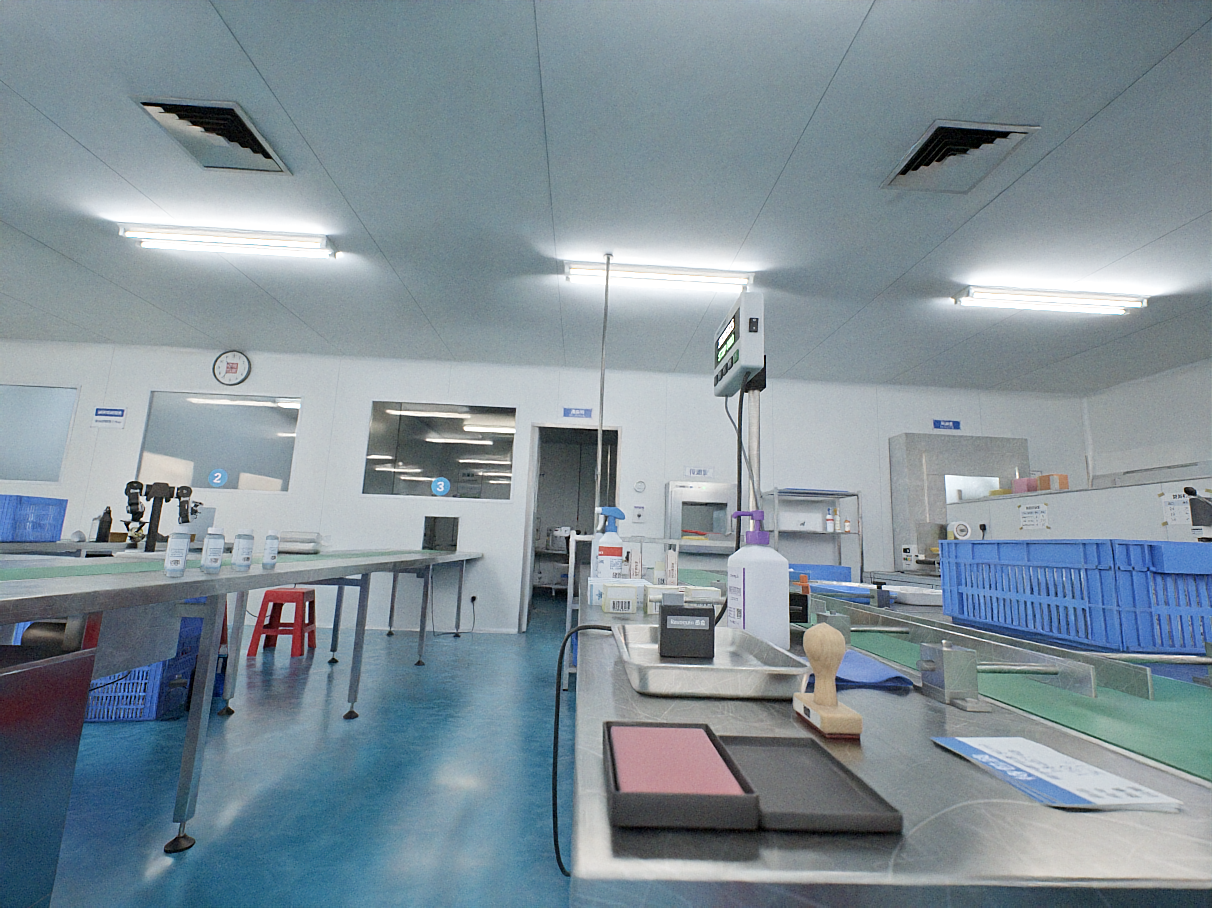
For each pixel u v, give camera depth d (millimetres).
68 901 1337
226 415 7402
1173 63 2051
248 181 2964
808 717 429
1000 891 234
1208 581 826
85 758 2153
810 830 269
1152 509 2725
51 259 3935
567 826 1784
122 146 2729
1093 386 5836
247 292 4353
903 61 2087
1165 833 280
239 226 3408
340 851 1593
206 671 1646
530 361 5754
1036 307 3927
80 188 3085
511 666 4008
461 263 3757
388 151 2689
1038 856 253
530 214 3161
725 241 3359
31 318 5098
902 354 5129
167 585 1318
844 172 2708
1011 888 234
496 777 2130
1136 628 808
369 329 5036
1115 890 236
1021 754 377
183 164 2846
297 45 2122
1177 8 1848
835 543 5740
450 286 4108
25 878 1055
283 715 2747
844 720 404
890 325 4492
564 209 3101
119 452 5555
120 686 2718
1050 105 2262
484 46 2094
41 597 1010
